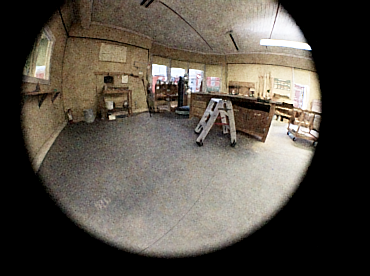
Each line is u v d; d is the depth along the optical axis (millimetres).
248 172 633
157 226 268
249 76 3157
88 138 1179
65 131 1145
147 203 446
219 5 1123
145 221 295
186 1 1214
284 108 1838
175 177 740
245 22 1344
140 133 1663
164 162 958
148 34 2767
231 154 1013
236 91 3745
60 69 1119
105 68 2166
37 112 417
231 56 3598
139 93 3217
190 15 1707
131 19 1795
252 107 1560
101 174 615
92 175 559
